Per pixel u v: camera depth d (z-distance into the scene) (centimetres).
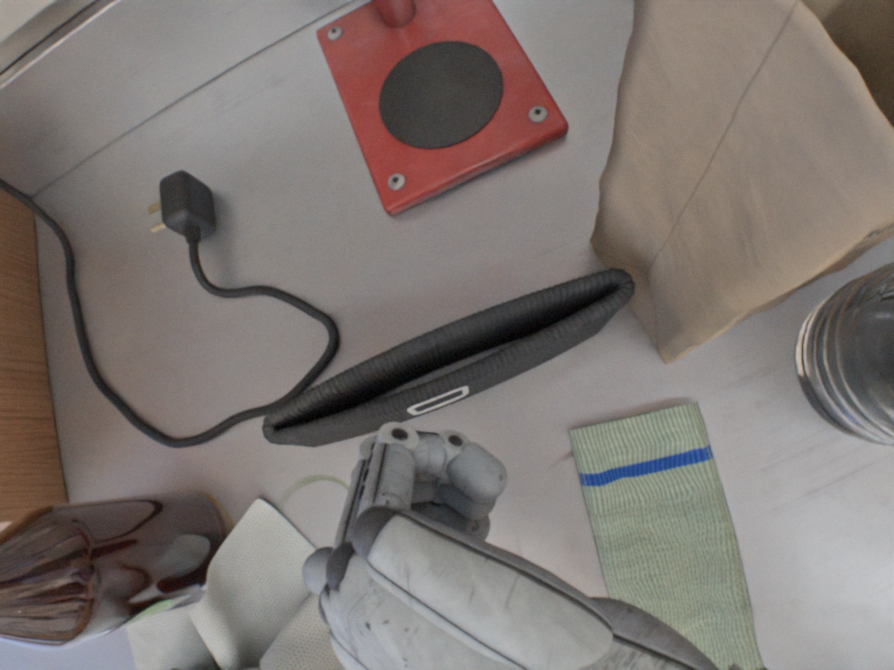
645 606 21.0
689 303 17.4
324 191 30.9
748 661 19.3
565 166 27.5
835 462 21.4
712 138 11.3
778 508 21.6
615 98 27.7
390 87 29.8
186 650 25.7
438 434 14.0
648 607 21.0
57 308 34.6
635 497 22.4
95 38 28.7
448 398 23.3
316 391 22.0
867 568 20.0
